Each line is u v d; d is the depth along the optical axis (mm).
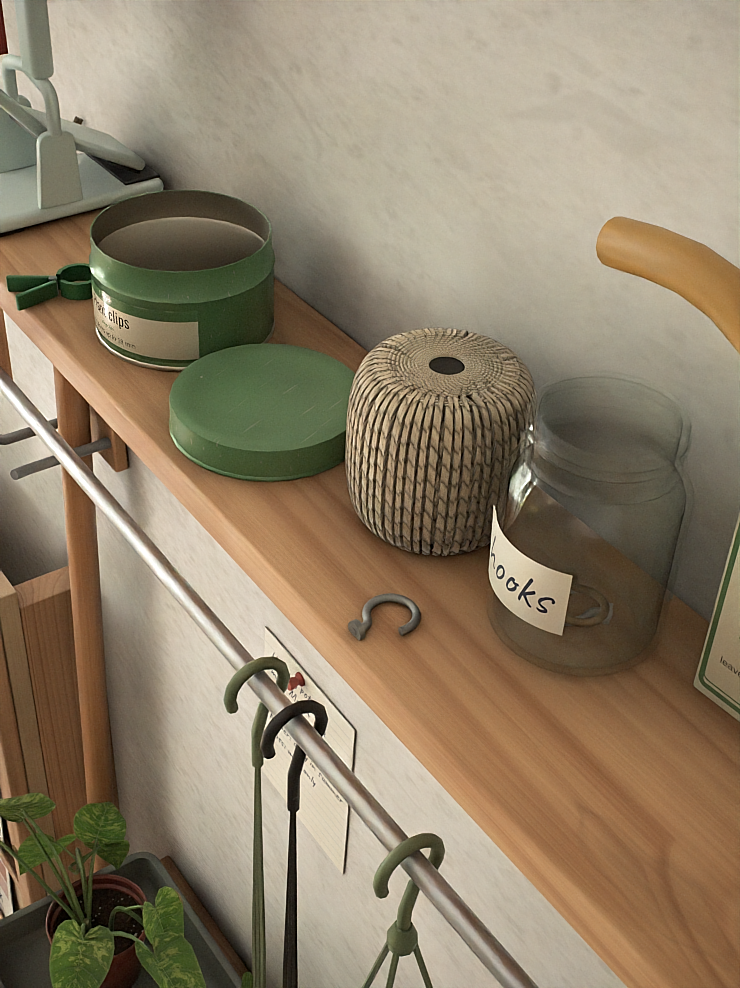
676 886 420
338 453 585
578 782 452
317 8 605
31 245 735
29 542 1321
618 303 504
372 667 491
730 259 451
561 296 530
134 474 1006
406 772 787
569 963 700
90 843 1145
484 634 507
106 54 806
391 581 528
